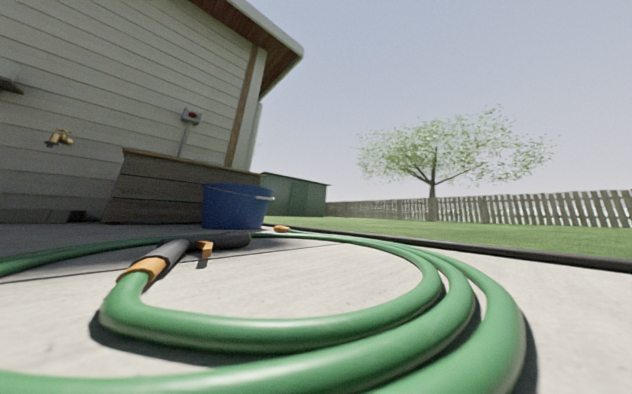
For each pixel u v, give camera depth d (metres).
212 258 0.245
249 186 0.699
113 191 0.702
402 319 0.100
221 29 1.551
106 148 1.007
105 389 0.051
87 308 0.112
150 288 0.143
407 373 0.072
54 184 0.876
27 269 0.177
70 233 0.433
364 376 0.062
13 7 0.867
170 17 1.306
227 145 1.451
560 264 0.278
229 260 0.236
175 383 0.053
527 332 0.102
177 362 0.074
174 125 1.227
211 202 0.679
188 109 1.243
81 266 0.191
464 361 0.065
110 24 1.084
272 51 1.820
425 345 0.077
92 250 0.238
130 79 1.111
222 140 1.430
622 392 0.067
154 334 0.081
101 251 0.250
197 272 0.185
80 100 0.967
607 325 0.112
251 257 0.256
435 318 0.094
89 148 0.966
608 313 0.128
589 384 0.070
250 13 1.441
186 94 1.306
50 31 0.929
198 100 1.354
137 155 0.761
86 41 1.012
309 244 0.389
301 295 0.140
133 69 1.130
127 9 1.151
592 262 0.255
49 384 0.052
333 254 0.295
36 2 0.914
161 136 1.173
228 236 0.304
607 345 0.094
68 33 0.972
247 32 1.639
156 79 1.201
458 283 0.147
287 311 0.116
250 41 1.718
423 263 0.212
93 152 0.972
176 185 0.836
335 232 0.588
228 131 1.471
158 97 1.195
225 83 1.510
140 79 1.145
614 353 0.088
